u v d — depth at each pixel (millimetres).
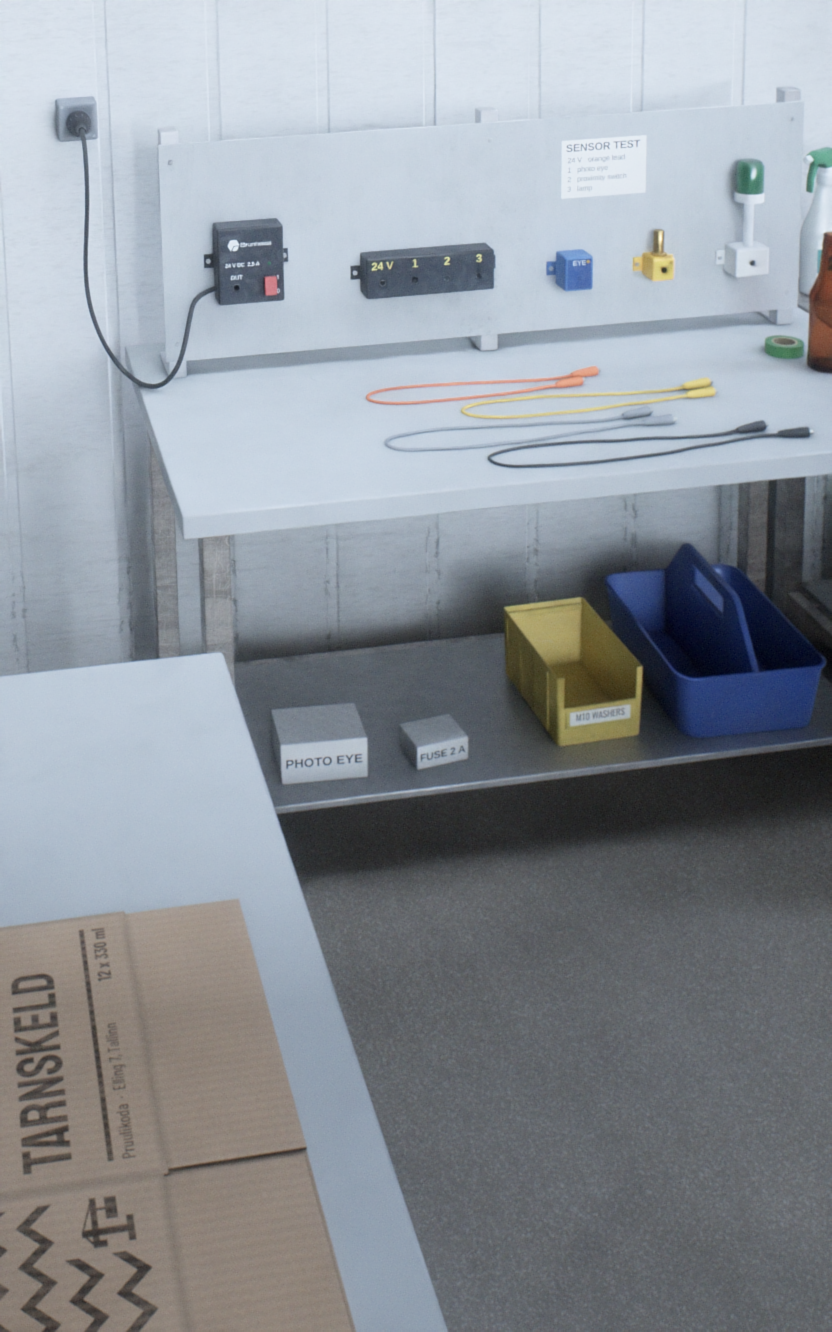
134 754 1570
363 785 2551
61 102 2798
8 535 2972
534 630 2846
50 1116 1141
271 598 3068
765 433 2376
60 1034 1215
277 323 2685
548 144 2698
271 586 3064
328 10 2883
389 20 2902
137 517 3001
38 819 1477
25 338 2909
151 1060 1188
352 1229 1051
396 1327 984
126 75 2851
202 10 2850
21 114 2836
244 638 3075
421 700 2776
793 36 3019
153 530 2838
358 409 2521
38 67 2826
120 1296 1004
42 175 2861
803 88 3040
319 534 3059
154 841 1441
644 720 2695
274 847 1427
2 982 1270
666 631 2960
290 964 1286
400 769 2588
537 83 2967
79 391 2941
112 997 1250
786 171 2769
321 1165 1100
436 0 2908
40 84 2832
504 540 3117
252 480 2282
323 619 3092
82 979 1270
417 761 2583
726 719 2633
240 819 1467
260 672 2881
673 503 3156
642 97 2999
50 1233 1049
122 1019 1227
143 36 2843
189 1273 1018
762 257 2740
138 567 3018
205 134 2890
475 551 3113
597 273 2752
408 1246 1038
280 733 2578
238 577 3051
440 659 2901
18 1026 1224
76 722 1627
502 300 2735
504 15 2931
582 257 2694
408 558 3095
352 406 2533
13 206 2863
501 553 3121
